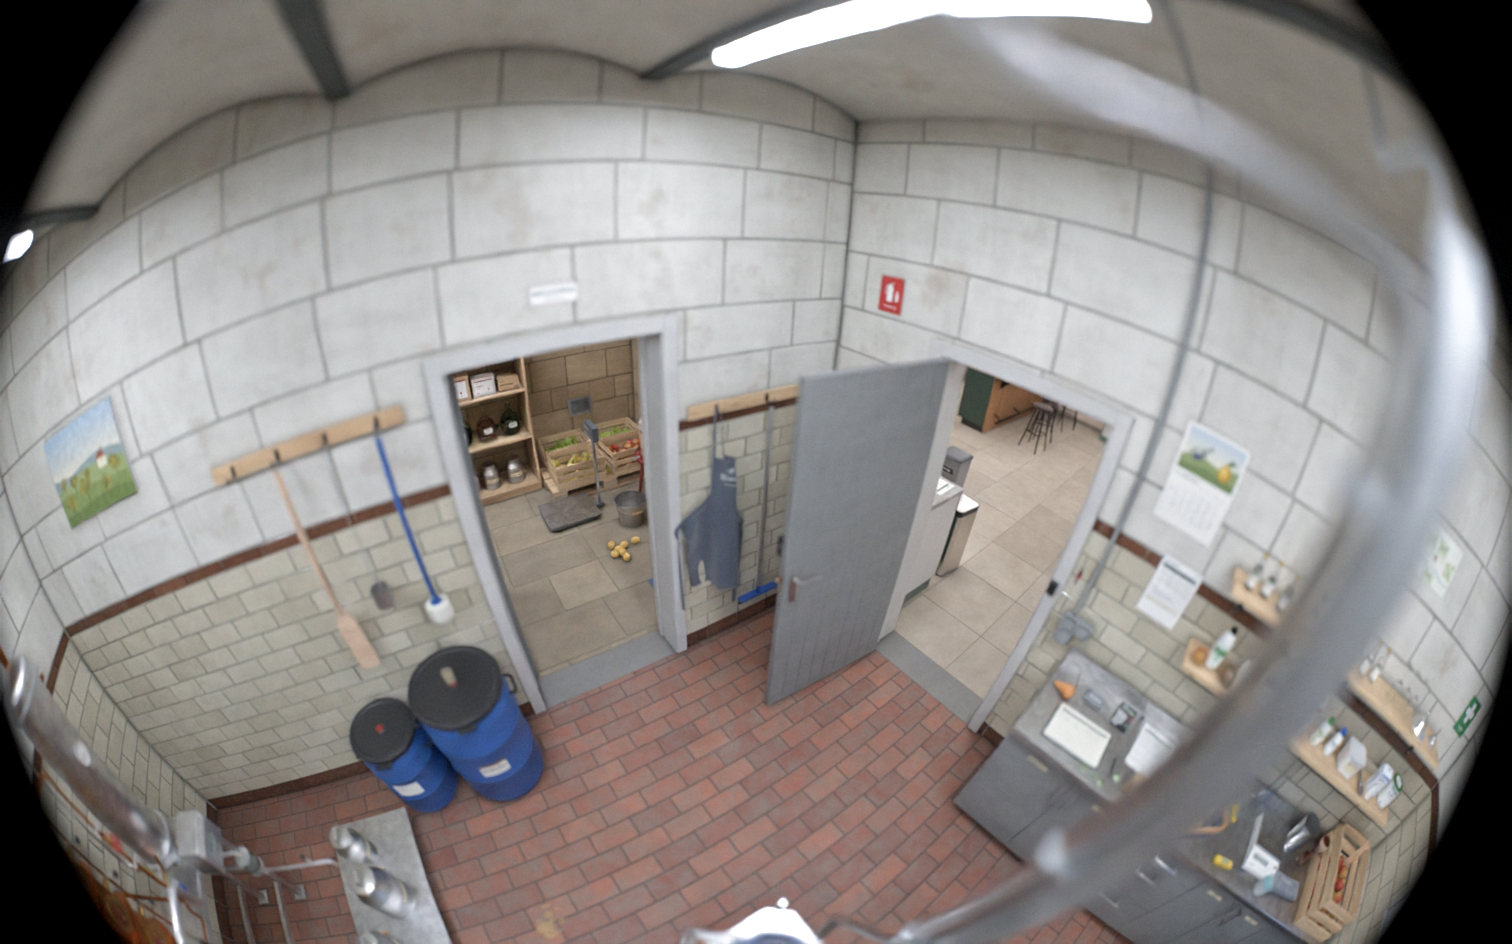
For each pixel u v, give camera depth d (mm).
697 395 2341
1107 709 1680
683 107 1605
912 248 2145
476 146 1250
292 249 997
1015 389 6746
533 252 1581
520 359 4070
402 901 1247
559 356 4709
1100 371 1585
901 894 1737
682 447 2424
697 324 2160
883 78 1521
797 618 2466
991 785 1855
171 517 930
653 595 3581
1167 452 1419
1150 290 1302
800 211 2186
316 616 1534
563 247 1645
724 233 2017
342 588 1589
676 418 2307
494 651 2233
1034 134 1429
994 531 4477
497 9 786
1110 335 1503
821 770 2405
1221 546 1272
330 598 1477
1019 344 1859
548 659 2960
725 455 2536
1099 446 6600
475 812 1946
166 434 842
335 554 1524
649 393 2329
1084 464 5966
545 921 1512
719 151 1799
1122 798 424
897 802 2209
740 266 2145
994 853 1864
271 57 414
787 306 2418
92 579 574
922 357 2310
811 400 1821
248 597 1274
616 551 3915
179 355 803
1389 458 135
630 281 1873
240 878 917
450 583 1935
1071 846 490
